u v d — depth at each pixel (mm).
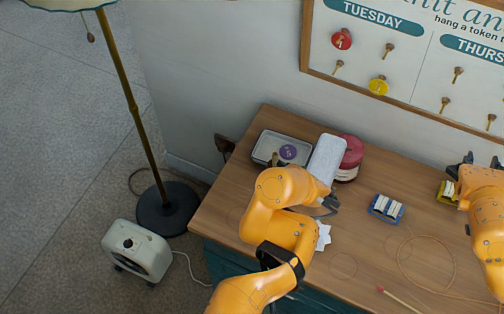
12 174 2582
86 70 2881
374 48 1389
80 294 2292
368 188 1629
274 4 1456
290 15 1461
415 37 1302
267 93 1783
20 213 2482
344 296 1472
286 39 1541
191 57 1818
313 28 1431
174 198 2459
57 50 2953
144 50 1913
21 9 3109
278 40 1559
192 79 1920
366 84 1507
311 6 1366
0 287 2314
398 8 1259
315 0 1353
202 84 1916
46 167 2597
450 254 1523
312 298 1648
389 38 1341
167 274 2326
